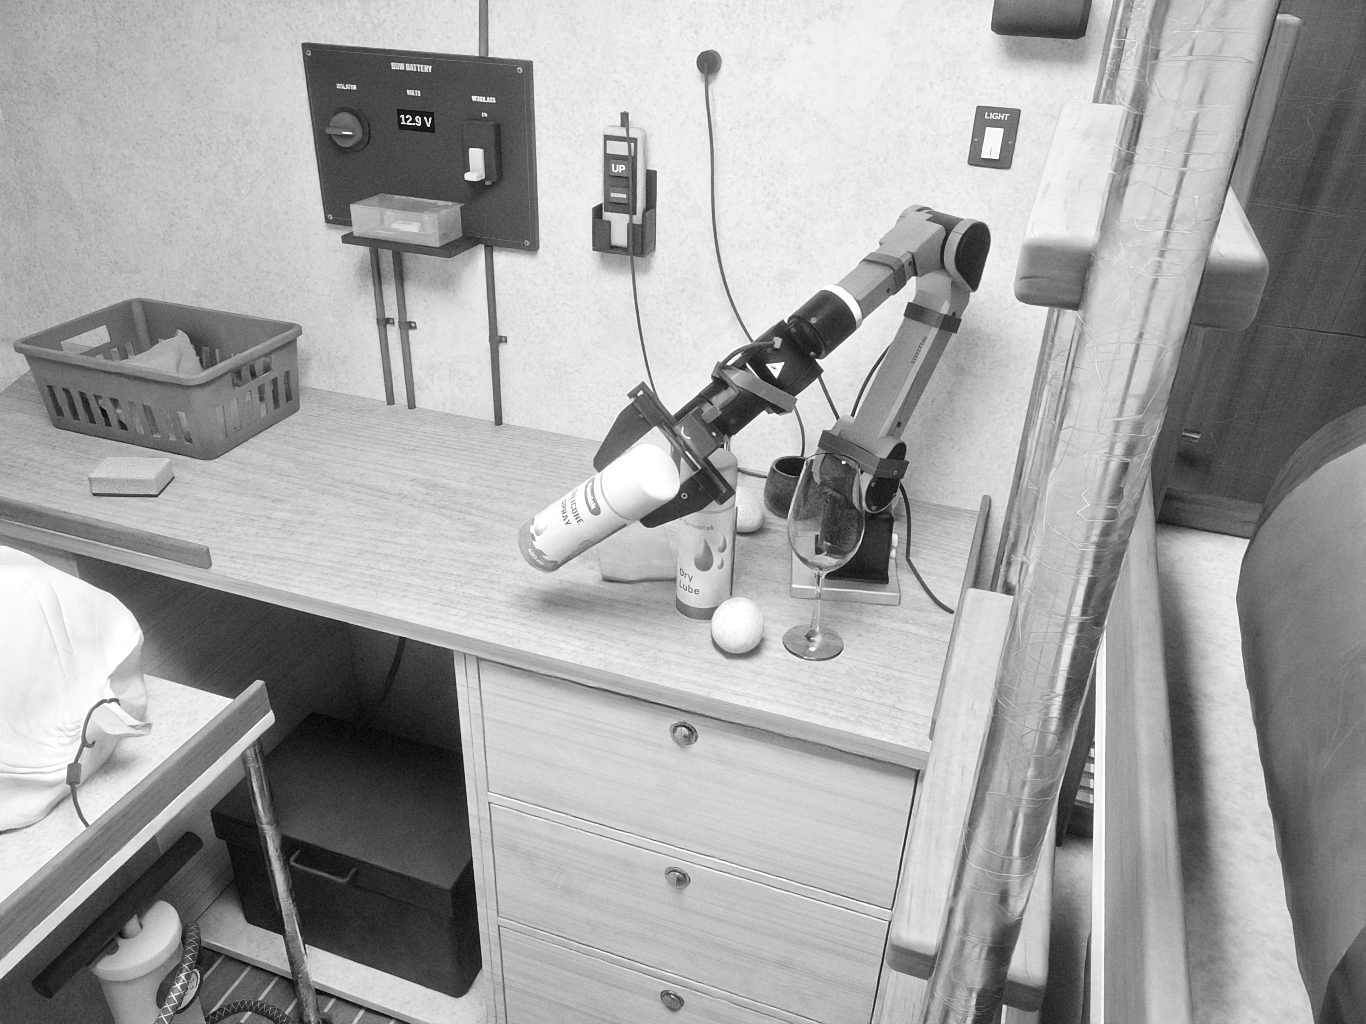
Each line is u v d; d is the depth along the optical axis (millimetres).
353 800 1670
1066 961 722
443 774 1728
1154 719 421
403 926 1617
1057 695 322
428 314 1653
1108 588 305
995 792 347
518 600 1258
